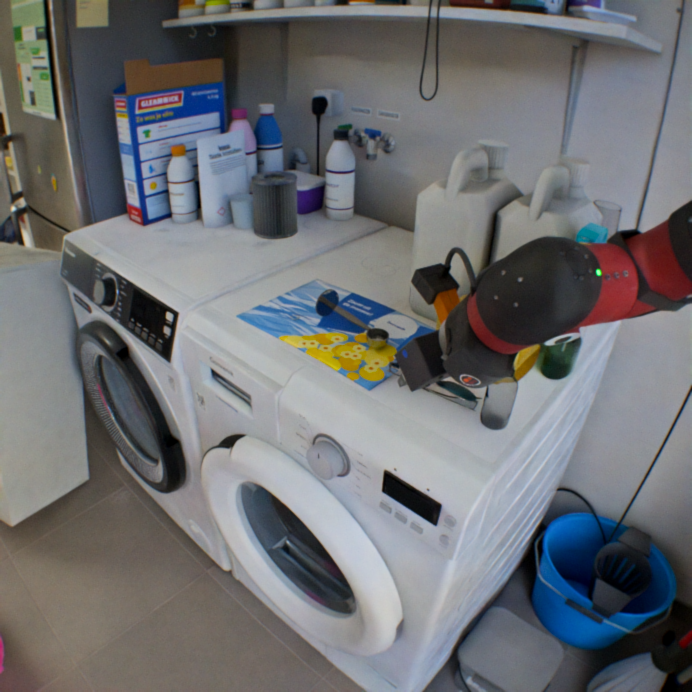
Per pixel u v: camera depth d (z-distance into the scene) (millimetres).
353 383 741
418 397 718
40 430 1384
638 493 1187
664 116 814
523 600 1313
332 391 726
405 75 1158
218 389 895
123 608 1253
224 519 1038
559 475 1135
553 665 972
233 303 926
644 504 1186
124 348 1123
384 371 760
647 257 471
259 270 1041
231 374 821
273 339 830
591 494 1293
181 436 1100
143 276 1020
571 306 431
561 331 457
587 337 862
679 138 817
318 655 1185
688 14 699
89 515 1508
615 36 588
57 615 1207
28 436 1341
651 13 743
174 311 921
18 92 1296
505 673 961
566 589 1091
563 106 946
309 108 1405
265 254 1108
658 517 1168
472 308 520
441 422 675
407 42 1112
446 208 767
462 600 846
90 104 1207
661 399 1056
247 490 1052
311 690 1106
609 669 1027
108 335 1103
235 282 997
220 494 992
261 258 1090
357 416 690
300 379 750
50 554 1369
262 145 1337
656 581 1117
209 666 1141
